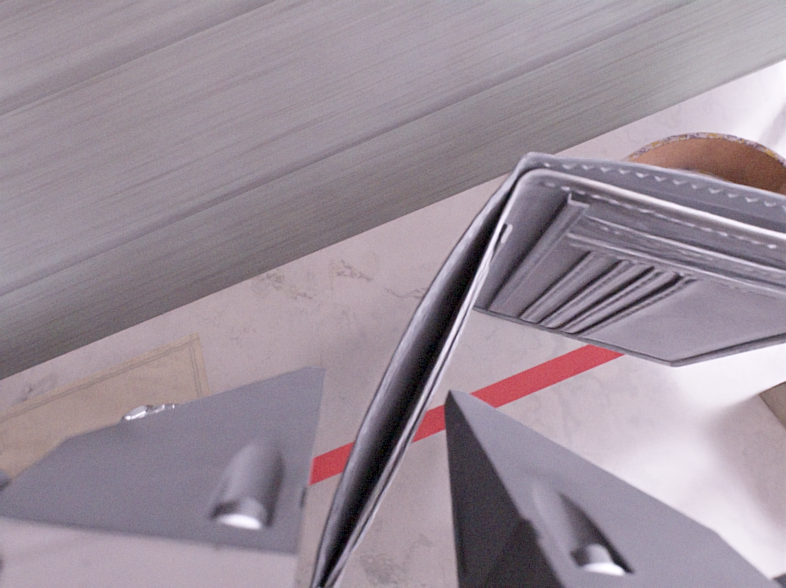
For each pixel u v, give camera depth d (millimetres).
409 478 323
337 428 343
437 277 104
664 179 113
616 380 327
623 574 58
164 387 375
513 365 342
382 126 451
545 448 91
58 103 324
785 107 390
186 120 370
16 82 304
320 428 345
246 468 67
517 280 176
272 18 330
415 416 99
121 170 386
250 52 344
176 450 65
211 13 312
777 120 386
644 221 120
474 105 473
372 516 104
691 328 172
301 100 394
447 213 398
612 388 326
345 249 400
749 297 138
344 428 342
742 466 297
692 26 495
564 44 450
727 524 286
